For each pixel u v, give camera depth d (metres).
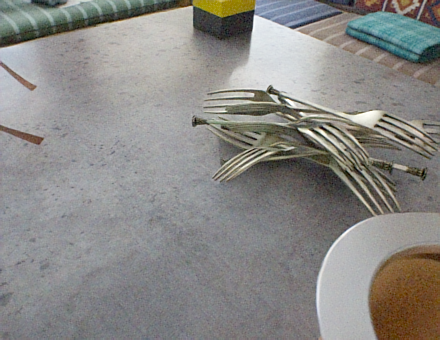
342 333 0.105
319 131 0.292
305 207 0.291
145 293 0.230
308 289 0.236
